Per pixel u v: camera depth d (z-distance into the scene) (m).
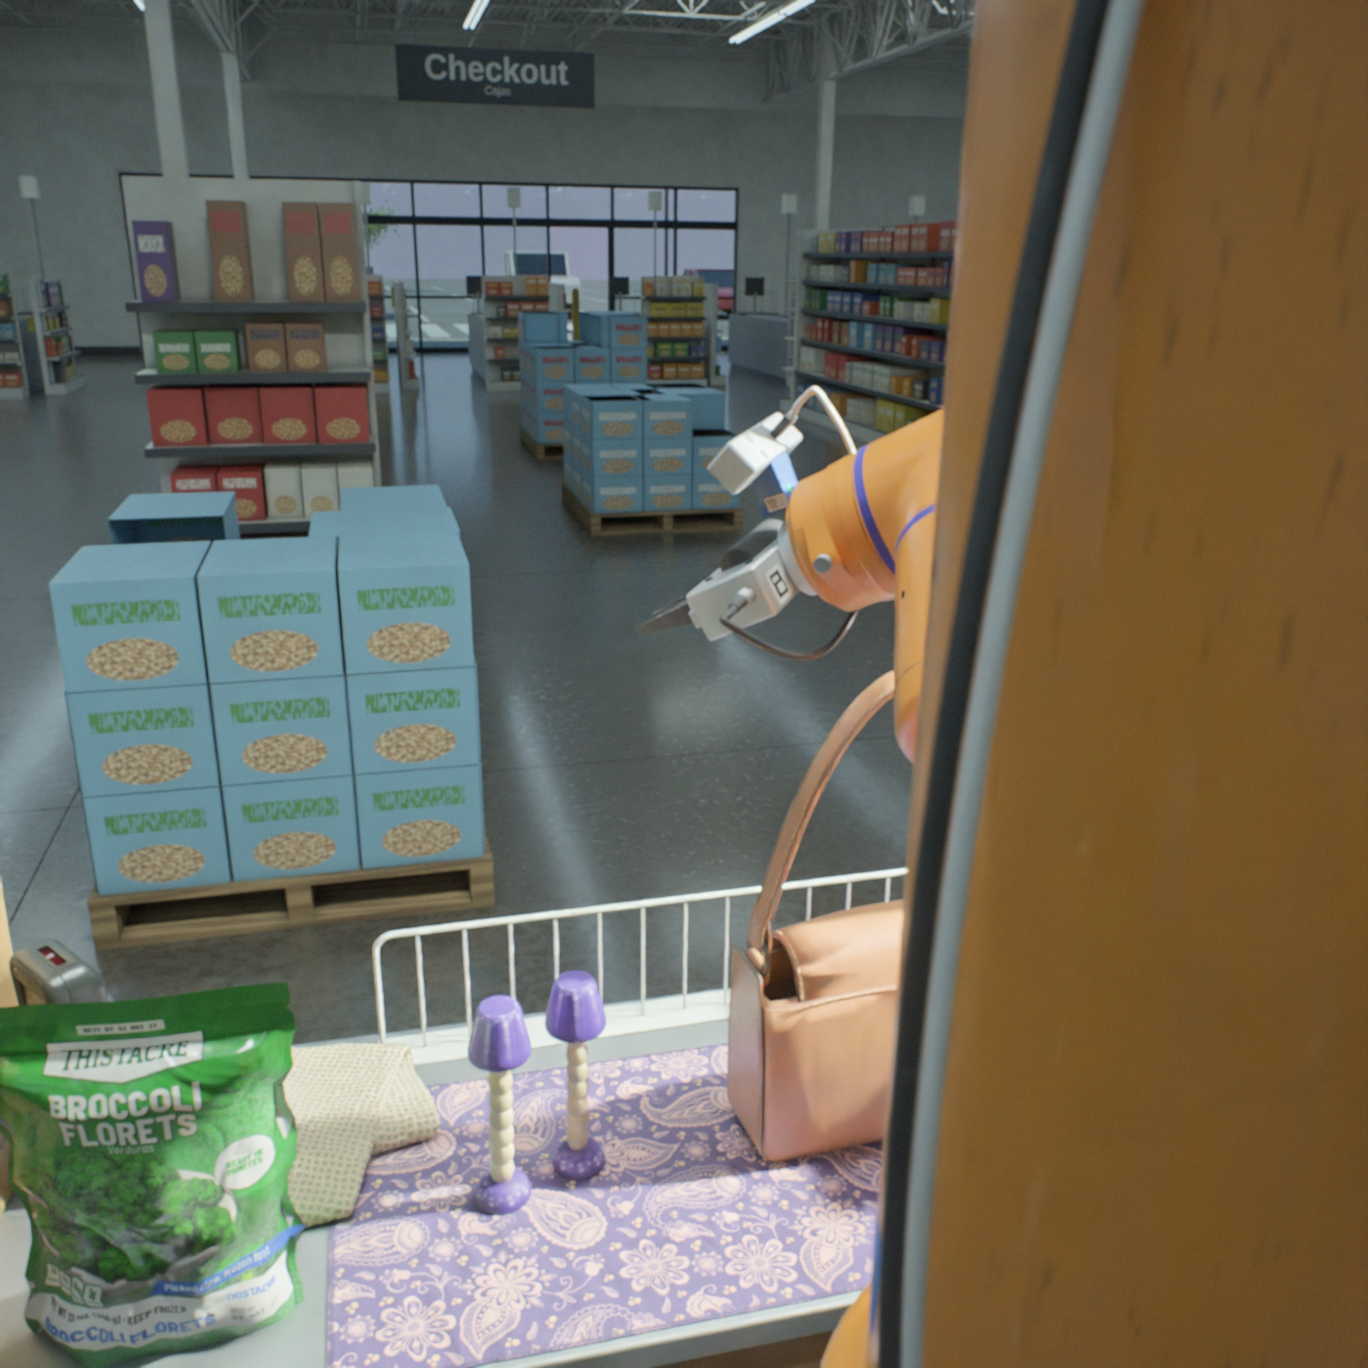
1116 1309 0.252
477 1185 0.935
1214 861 0.212
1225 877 0.212
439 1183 0.952
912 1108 0.231
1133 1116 0.236
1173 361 0.191
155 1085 0.745
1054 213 0.183
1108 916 0.226
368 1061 1.056
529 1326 0.825
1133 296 0.192
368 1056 1.063
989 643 0.197
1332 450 0.184
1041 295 0.186
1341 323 0.178
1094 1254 0.250
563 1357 0.804
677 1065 1.094
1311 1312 0.244
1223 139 0.178
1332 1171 0.231
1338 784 0.202
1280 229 0.177
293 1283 0.837
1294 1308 0.243
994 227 0.215
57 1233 0.766
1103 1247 0.249
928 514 0.714
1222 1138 0.230
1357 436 0.182
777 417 0.856
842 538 0.780
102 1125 0.744
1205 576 0.198
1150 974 0.224
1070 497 0.209
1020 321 0.187
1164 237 0.187
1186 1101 0.230
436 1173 0.962
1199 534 0.196
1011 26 0.204
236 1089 0.767
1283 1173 0.231
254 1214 0.789
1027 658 0.224
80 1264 0.772
